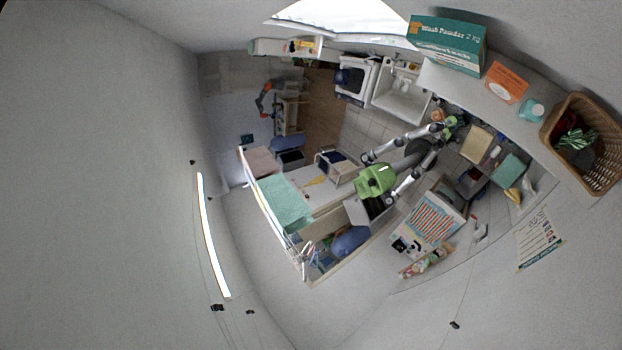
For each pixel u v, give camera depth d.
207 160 1.896
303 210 0.874
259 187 0.937
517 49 0.153
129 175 0.198
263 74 2.910
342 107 3.042
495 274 0.430
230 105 3.620
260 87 3.086
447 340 0.350
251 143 4.952
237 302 0.661
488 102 0.327
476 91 0.343
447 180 1.968
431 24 0.209
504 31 0.133
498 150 0.778
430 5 0.196
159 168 0.398
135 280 0.117
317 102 3.584
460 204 1.741
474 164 0.997
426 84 0.466
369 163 1.375
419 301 0.895
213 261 0.648
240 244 1.747
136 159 0.239
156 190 0.342
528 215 0.435
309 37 0.963
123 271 0.097
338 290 1.617
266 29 0.710
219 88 2.426
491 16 0.119
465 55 0.211
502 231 0.596
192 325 0.208
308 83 3.369
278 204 0.872
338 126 3.339
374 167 1.356
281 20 0.611
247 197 2.349
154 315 0.115
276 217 0.807
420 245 1.855
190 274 0.368
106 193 0.106
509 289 0.293
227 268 0.880
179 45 0.630
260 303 1.169
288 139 4.241
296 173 3.055
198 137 1.502
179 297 0.234
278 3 0.321
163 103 0.472
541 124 0.210
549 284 0.148
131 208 0.184
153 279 0.173
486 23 0.149
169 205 0.421
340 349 0.979
